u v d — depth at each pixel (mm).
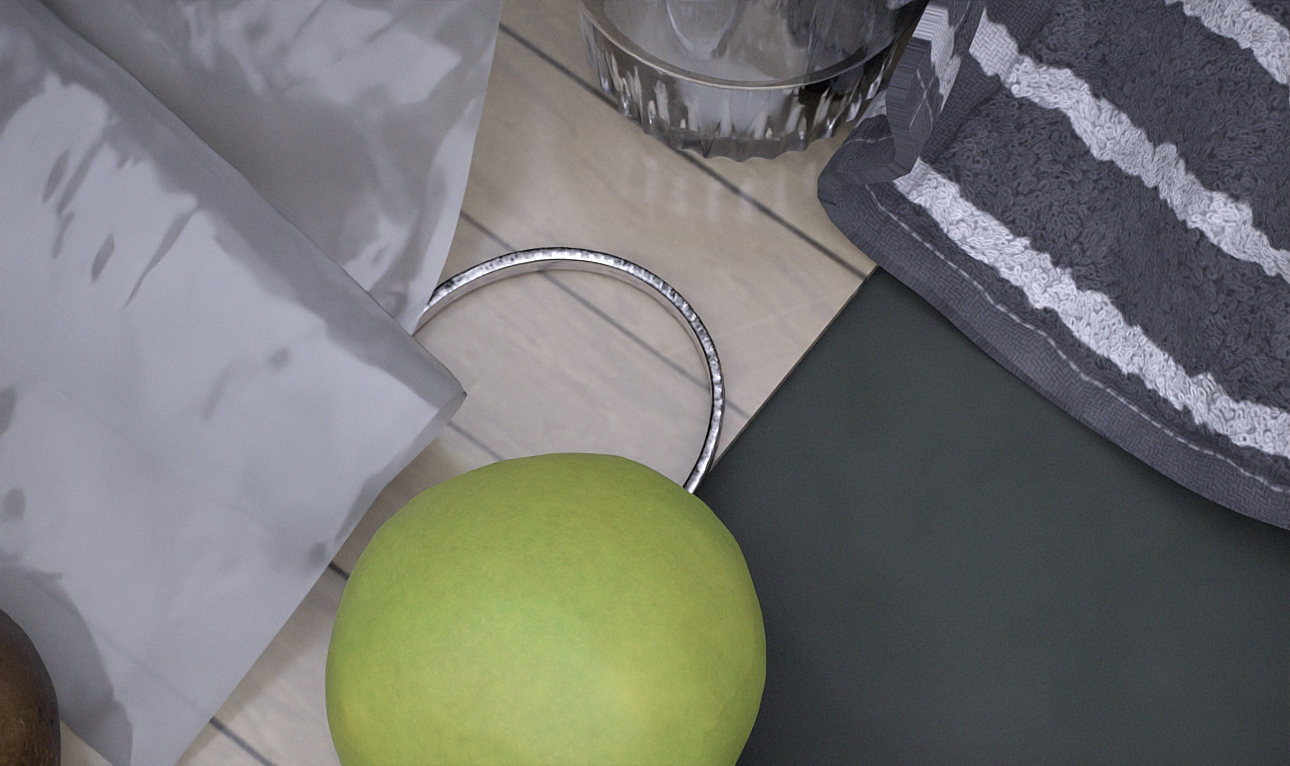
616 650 441
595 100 545
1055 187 536
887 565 518
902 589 516
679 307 525
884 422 527
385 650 448
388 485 519
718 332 529
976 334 528
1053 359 527
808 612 515
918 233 532
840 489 522
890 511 521
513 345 528
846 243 536
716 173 540
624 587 446
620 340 529
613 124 544
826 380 530
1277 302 500
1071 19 544
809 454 525
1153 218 521
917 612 515
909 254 530
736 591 462
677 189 539
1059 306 530
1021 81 542
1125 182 531
